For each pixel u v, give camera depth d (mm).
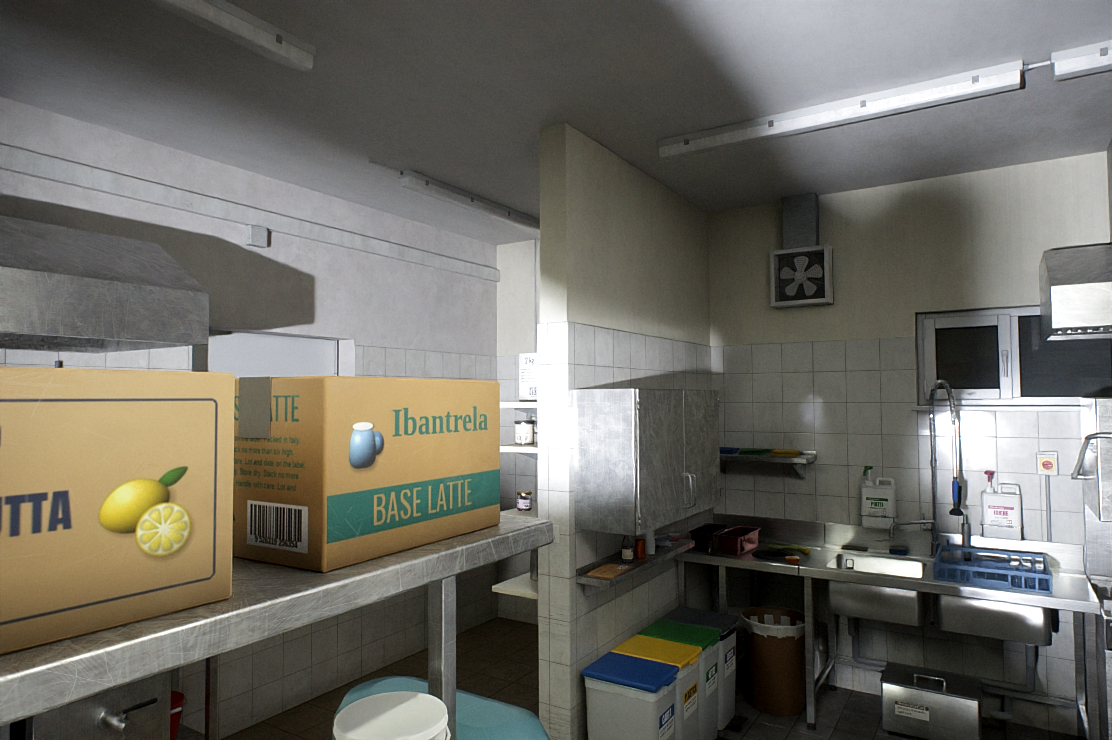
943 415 4120
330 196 4491
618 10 2364
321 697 4274
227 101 3067
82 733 2464
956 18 2426
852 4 2336
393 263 4947
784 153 3762
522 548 835
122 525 486
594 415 3229
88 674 436
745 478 4745
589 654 3352
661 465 3310
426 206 4758
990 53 2676
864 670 4306
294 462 651
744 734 3777
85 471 468
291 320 4216
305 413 645
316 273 4381
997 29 2501
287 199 4215
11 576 433
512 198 4579
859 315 4398
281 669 4079
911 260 4249
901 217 4286
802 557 4129
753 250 4777
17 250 2348
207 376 538
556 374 3288
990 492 3907
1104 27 2491
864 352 4365
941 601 3586
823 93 3020
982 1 2323
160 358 3536
